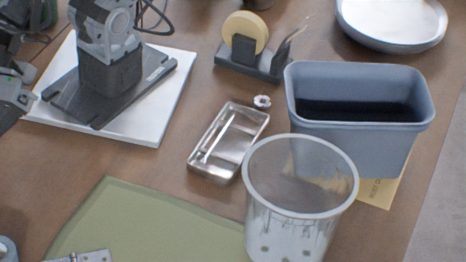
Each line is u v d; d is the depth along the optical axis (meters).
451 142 2.526
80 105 1.222
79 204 1.106
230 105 1.269
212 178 1.154
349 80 1.165
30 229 1.065
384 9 1.485
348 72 1.160
